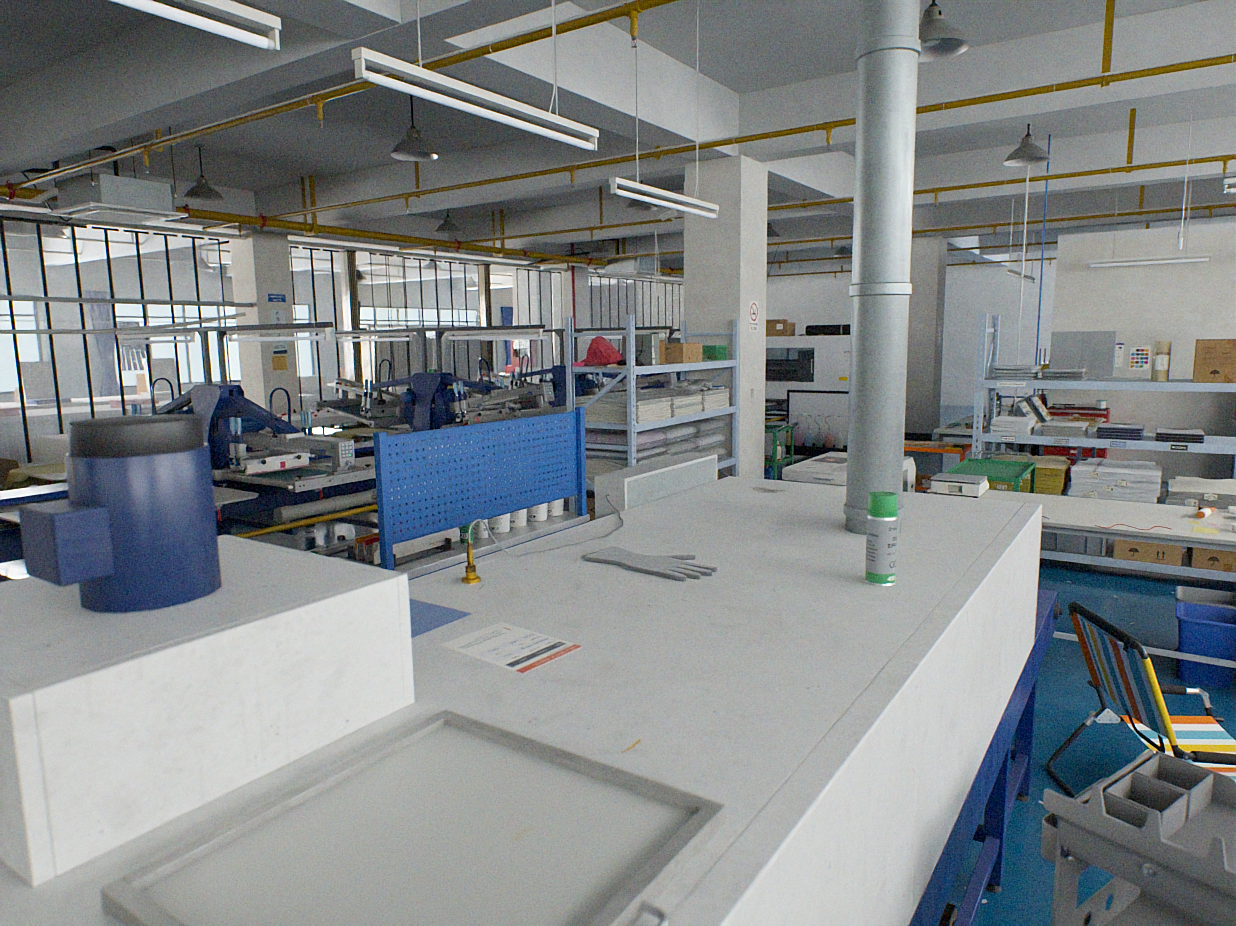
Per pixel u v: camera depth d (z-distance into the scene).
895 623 1.523
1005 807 2.642
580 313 18.600
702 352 7.577
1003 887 2.715
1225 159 7.612
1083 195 12.735
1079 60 6.054
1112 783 1.482
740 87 7.379
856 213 2.131
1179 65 4.978
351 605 1.110
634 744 1.082
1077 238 10.254
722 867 0.827
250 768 1.000
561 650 1.413
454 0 4.091
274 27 2.199
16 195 8.190
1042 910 2.604
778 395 12.321
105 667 0.858
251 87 5.330
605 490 2.620
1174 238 9.696
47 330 9.993
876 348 2.123
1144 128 9.037
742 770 1.013
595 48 5.720
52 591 1.130
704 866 0.829
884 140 2.047
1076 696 4.136
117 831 0.874
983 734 1.914
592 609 1.628
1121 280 10.048
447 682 1.289
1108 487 5.972
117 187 8.014
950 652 1.525
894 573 1.757
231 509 5.982
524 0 4.038
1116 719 3.365
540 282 17.811
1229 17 5.542
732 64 6.757
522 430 4.157
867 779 1.112
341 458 5.678
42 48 6.159
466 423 7.969
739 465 7.907
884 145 2.049
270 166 10.329
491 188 9.411
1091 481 6.033
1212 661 4.114
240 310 12.296
